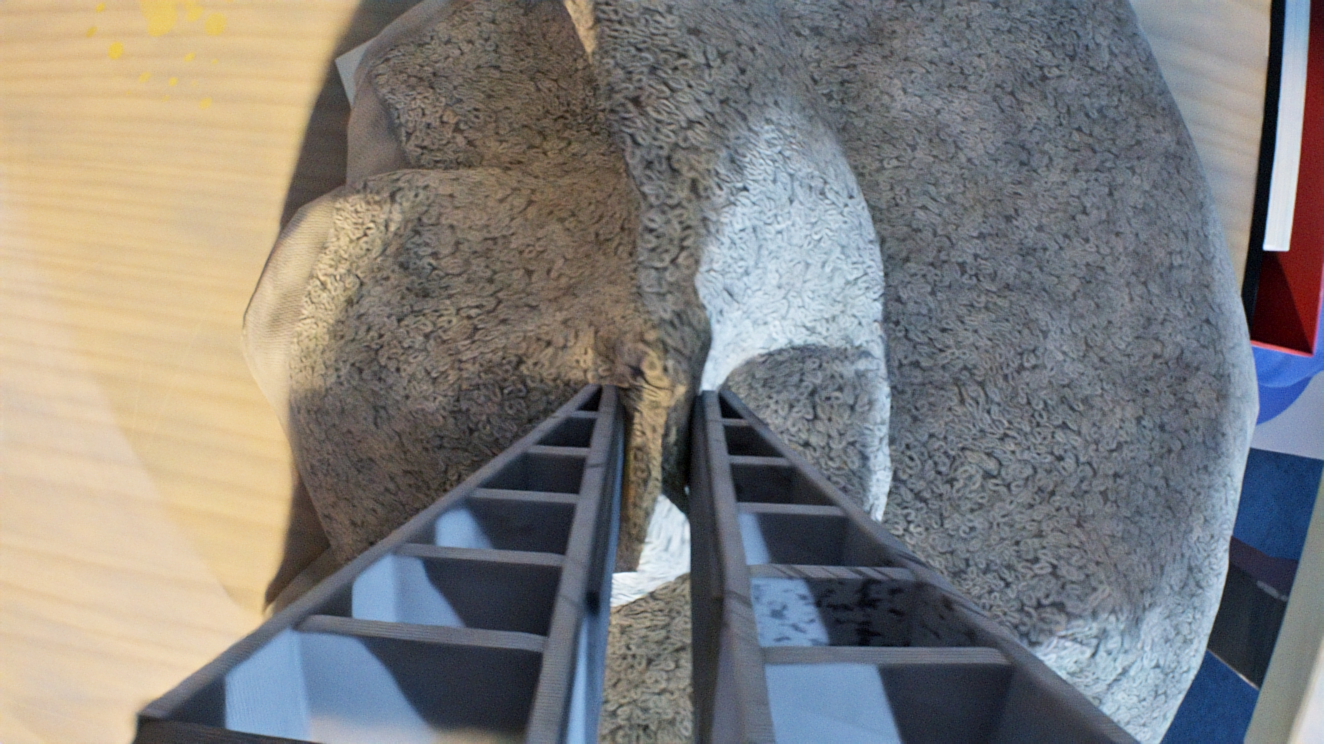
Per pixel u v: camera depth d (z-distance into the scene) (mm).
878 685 68
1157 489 174
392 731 70
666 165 129
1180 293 188
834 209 151
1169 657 171
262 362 192
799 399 159
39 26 227
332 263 181
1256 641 269
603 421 119
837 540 95
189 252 236
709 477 105
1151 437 177
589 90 191
